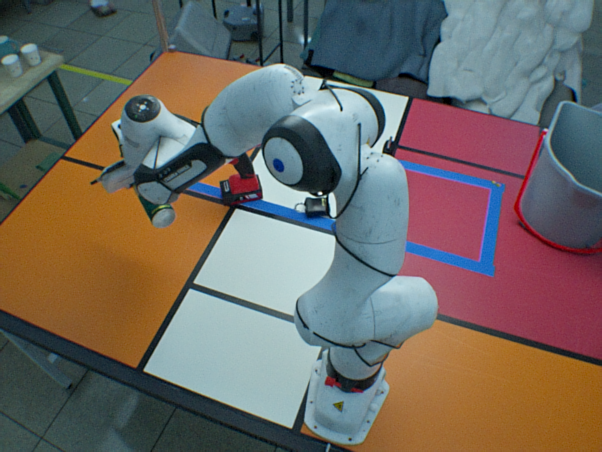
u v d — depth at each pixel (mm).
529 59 2007
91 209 1429
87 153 1591
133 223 1392
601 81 3286
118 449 1751
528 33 1966
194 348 1141
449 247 1326
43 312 1202
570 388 1059
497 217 1393
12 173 2410
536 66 2016
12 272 1282
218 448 1759
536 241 1335
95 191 1477
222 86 1823
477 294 1228
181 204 1438
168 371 1103
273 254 1317
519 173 1511
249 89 691
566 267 1276
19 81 1948
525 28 1955
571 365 1095
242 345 1146
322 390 992
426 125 1664
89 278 1270
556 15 1861
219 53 2262
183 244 1342
